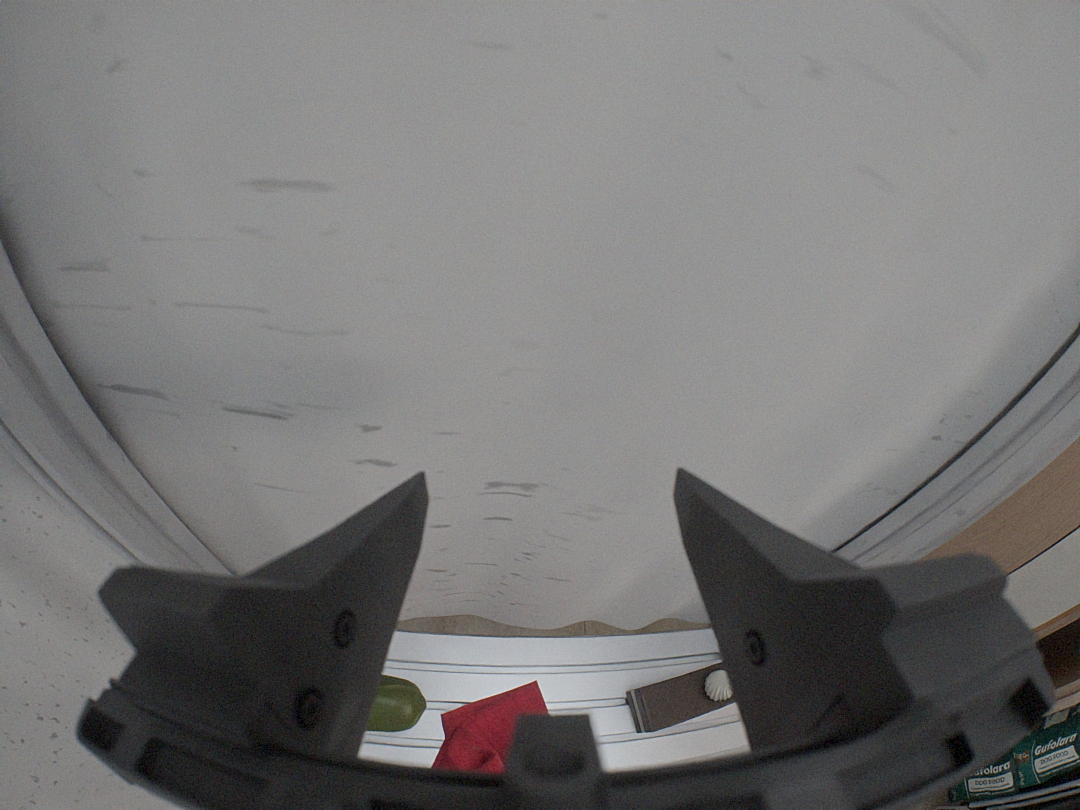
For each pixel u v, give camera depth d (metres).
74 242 0.111
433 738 0.378
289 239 0.120
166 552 0.230
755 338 0.165
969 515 0.228
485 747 0.359
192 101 0.084
